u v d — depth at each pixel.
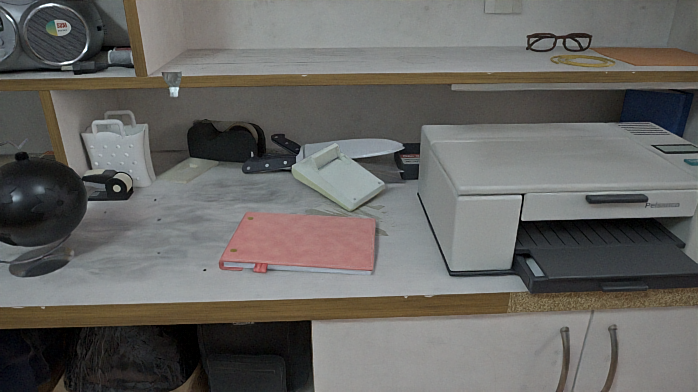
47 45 0.847
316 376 0.753
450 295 0.677
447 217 0.712
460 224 0.672
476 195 0.661
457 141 0.817
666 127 1.070
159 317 0.670
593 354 0.762
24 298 0.669
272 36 1.087
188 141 1.110
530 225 0.754
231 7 1.058
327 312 0.679
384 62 0.945
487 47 1.102
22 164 0.688
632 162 0.727
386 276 0.716
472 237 0.682
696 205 0.683
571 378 0.781
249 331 1.081
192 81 0.848
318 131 1.182
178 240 0.807
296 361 1.135
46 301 0.663
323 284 0.698
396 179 1.010
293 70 0.880
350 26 1.086
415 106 1.168
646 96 1.063
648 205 0.674
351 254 0.740
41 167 0.692
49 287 0.692
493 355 0.753
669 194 0.669
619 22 1.109
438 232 0.772
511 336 0.739
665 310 0.733
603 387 0.760
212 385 1.104
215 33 1.079
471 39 1.110
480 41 1.113
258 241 0.768
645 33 1.122
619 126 0.883
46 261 0.741
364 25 1.087
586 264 0.657
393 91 1.151
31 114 1.132
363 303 0.676
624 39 1.125
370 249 0.754
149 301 0.664
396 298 0.675
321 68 0.895
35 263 0.736
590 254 0.679
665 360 0.775
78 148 0.940
